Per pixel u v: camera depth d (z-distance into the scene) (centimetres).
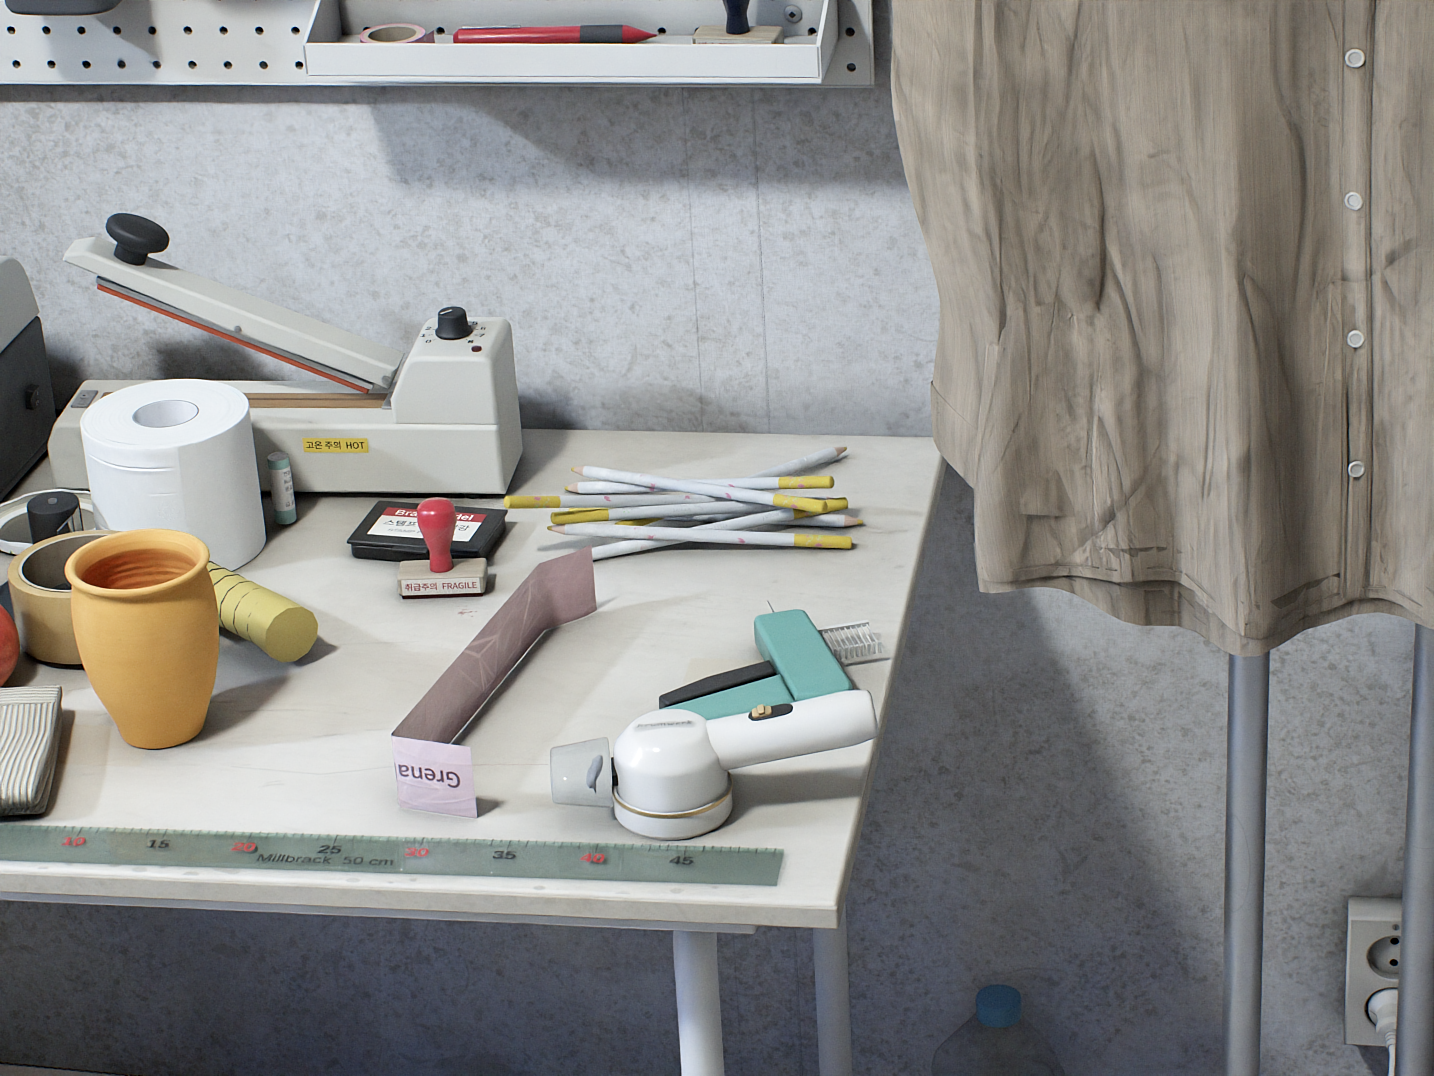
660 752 192.3
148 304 233.7
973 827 256.7
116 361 249.6
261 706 210.2
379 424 232.6
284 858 194.3
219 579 216.7
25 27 236.2
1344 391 193.5
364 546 226.7
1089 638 247.7
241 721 208.6
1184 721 249.7
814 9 226.8
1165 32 184.4
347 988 272.7
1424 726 208.1
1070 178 189.8
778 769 200.4
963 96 187.8
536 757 203.0
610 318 241.8
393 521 228.8
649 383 243.7
